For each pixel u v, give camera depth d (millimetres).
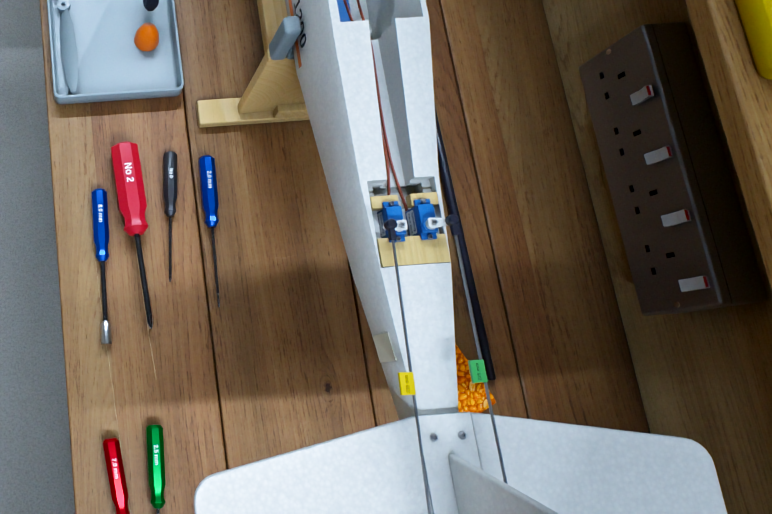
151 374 728
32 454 1572
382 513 484
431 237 522
